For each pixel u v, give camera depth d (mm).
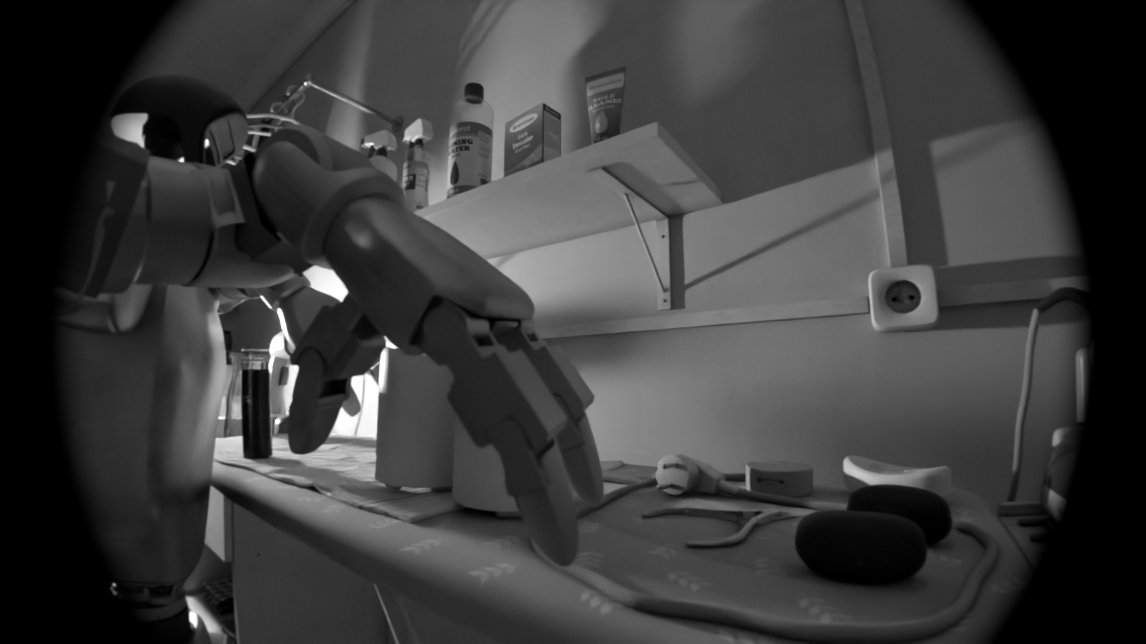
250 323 1845
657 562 252
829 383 581
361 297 169
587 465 208
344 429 1285
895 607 179
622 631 179
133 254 156
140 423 303
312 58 1772
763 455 622
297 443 216
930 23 524
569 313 844
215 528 860
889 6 557
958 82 505
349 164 210
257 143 1194
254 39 1842
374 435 1189
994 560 200
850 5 580
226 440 750
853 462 390
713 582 222
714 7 721
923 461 508
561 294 859
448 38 1171
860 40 572
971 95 496
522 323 218
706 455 670
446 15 1193
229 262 199
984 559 199
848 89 591
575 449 209
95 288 151
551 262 881
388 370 422
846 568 207
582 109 870
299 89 1064
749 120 674
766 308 627
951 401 496
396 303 162
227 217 191
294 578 924
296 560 933
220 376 399
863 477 370
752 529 308
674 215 736
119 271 155
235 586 824
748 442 636
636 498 405
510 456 155
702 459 673
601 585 211
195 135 373
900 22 549
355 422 1252
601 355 794
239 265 205
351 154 216
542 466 156
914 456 514
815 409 589
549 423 157
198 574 1197
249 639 827
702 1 735
